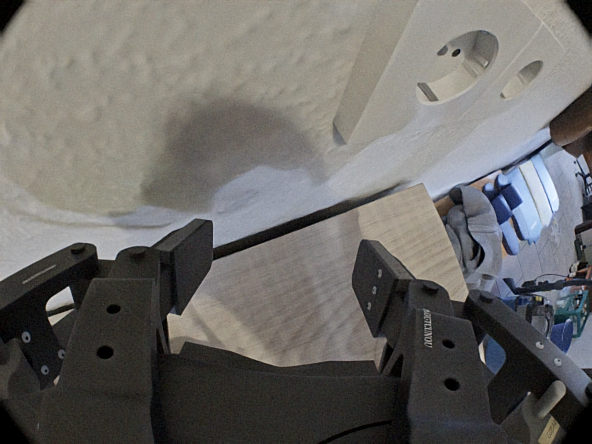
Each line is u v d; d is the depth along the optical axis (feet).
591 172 0.638
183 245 0.222
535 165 2.820
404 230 0.698
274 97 0.215
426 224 0.712
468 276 1.635
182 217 0.385
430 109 0.263
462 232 1.681
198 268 0.275
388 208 0.712
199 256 0.276
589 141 0.602
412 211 0.719
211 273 0.610
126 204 0.268
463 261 1.569
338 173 0.486
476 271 1.541
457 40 0.181
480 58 0.193
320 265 0.645
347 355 0.582
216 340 0.562
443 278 0.667
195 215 0.401
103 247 0.343
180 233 0.247
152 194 0.279
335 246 0.663
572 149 0.884
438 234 0.707
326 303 0.618
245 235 0.661
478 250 1.646
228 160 0.289
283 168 0.371
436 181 1.145
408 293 0.181
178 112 0.181
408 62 0.164
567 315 3.039
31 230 0.183
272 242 0.649
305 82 0.209
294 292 0.619
